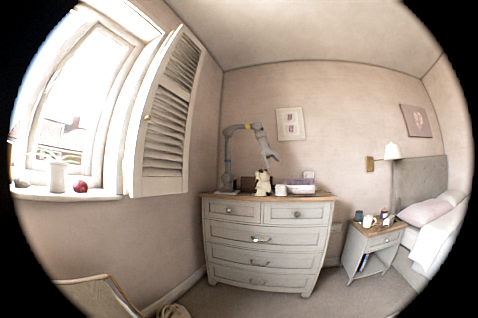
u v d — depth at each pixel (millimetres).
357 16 386
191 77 688
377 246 498
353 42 735
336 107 1083
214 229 831
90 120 426
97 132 459
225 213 823
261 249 710
